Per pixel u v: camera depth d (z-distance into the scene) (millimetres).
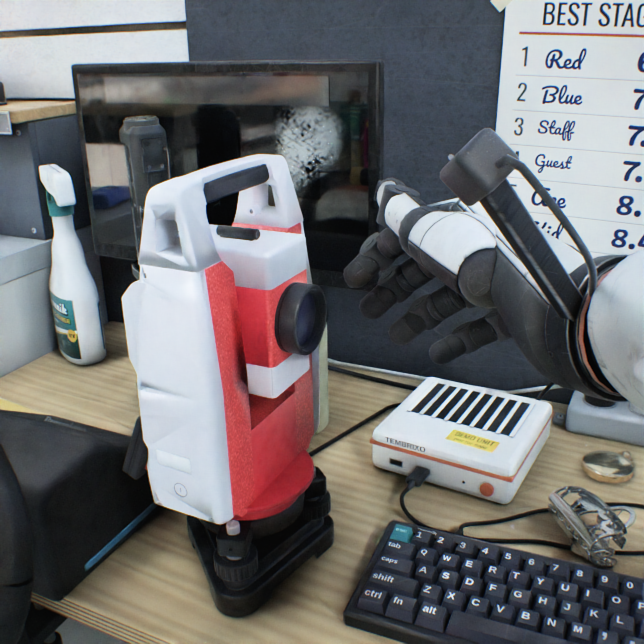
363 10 845
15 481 496
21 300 1028
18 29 1081
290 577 625
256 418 570
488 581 582
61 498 578
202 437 508
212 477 518
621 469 737
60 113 1041
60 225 990
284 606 593
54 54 1067
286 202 573
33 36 1089
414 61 839
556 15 753
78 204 1101
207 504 530
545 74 778
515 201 274
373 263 531
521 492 730
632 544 651
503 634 530
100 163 924
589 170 792
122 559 650
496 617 545
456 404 798
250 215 578
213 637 563
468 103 829
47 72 1084
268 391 539
